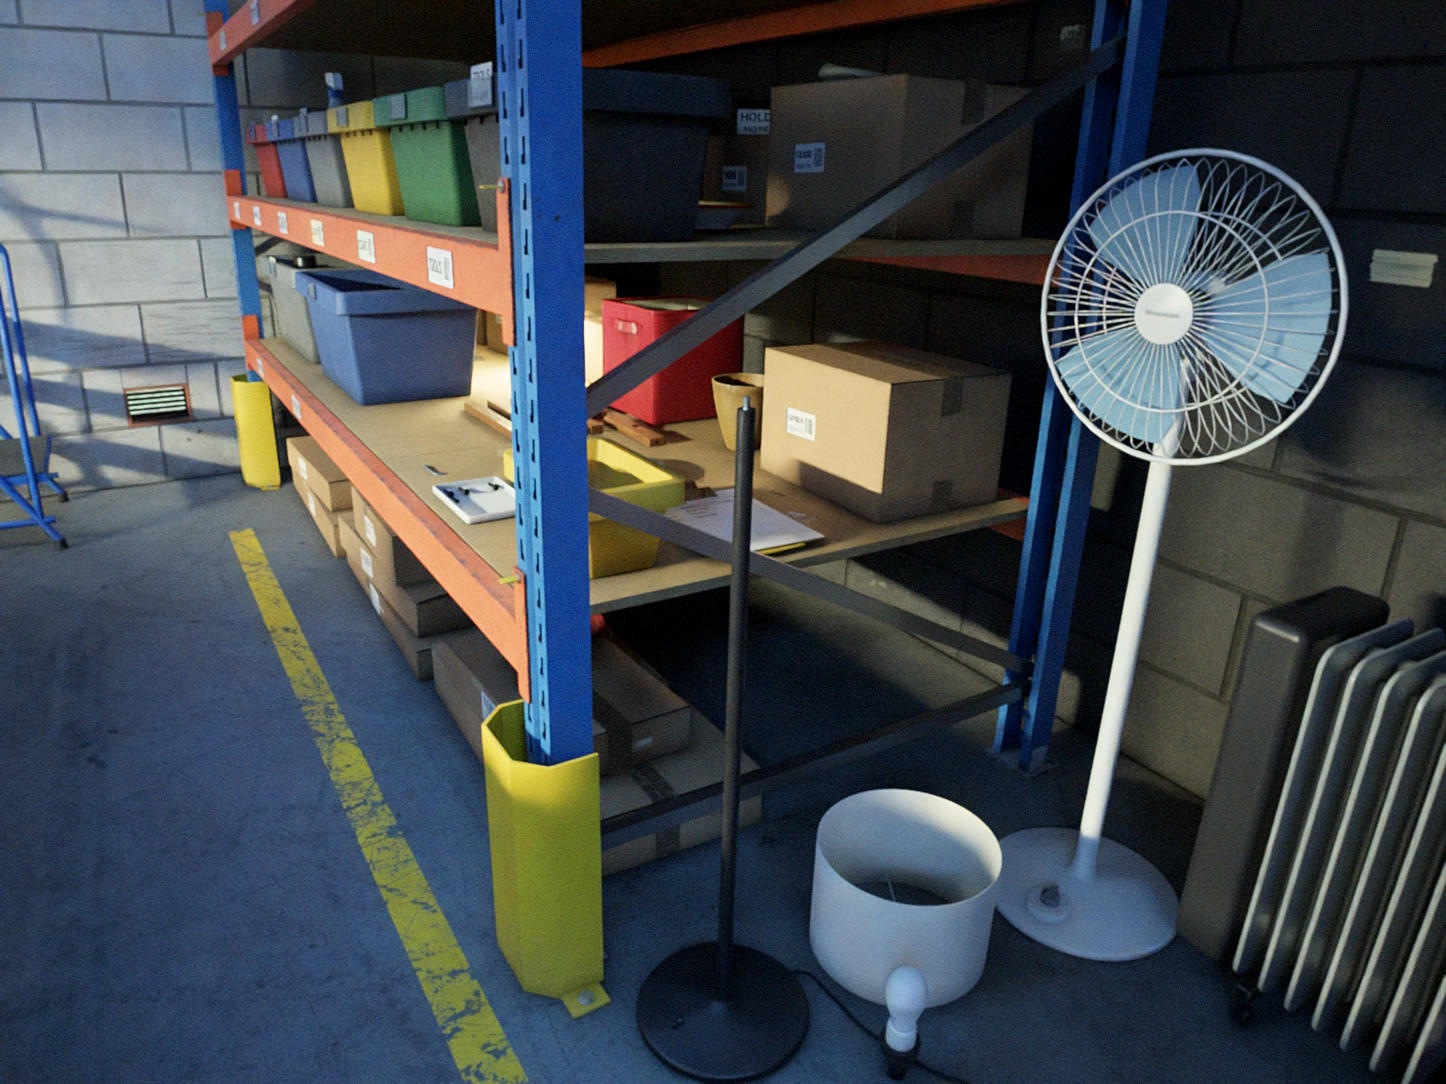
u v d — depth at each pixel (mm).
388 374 2544
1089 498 1819
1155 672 1969
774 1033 1345
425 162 1711
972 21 2092
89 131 3201
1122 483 1967
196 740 2022
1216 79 1664
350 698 2206
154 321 3480
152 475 3632
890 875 1672
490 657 1970
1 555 2935
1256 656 1280
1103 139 1673
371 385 2532
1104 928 1545
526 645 1329
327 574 2874
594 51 3122
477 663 1944
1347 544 1607
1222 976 1481
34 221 3195
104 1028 1328
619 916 1581
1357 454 1571
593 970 1435
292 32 2848
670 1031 1344
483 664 1941
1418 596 1524
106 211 3298
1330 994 1257
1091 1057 1337
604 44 3023
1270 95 1591
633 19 2518
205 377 3628
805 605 2761
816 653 2484
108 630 2484
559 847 1328
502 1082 1278
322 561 2967
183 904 1567
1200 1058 1336
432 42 3047
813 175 1782
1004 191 1708
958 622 2436
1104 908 1579
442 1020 1370
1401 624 1285
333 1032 1343
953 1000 1431
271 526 3242
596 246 1284
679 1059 1303
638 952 1508
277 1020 1357
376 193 2046
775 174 1884
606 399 1251
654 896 1628
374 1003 1394
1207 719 1884
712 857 1727
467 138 1505
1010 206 1726
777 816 1844
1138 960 1511
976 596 2368
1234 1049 1350
